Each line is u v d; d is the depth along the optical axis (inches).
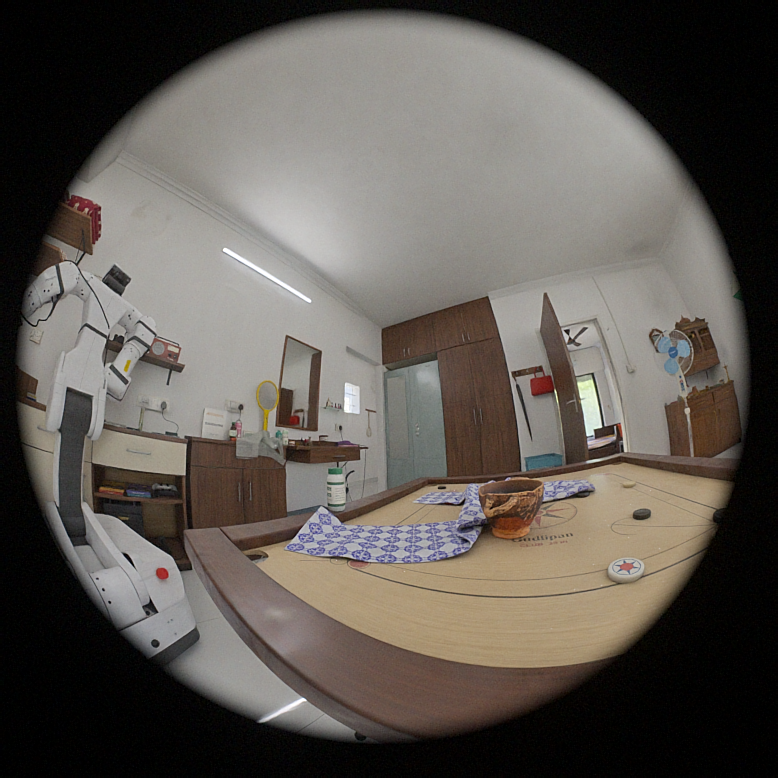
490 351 105.32
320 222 69.11
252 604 3.80
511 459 86.66
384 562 8.86
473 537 9.67
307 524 12.49
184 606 9.76
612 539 5.08
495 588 5.43
